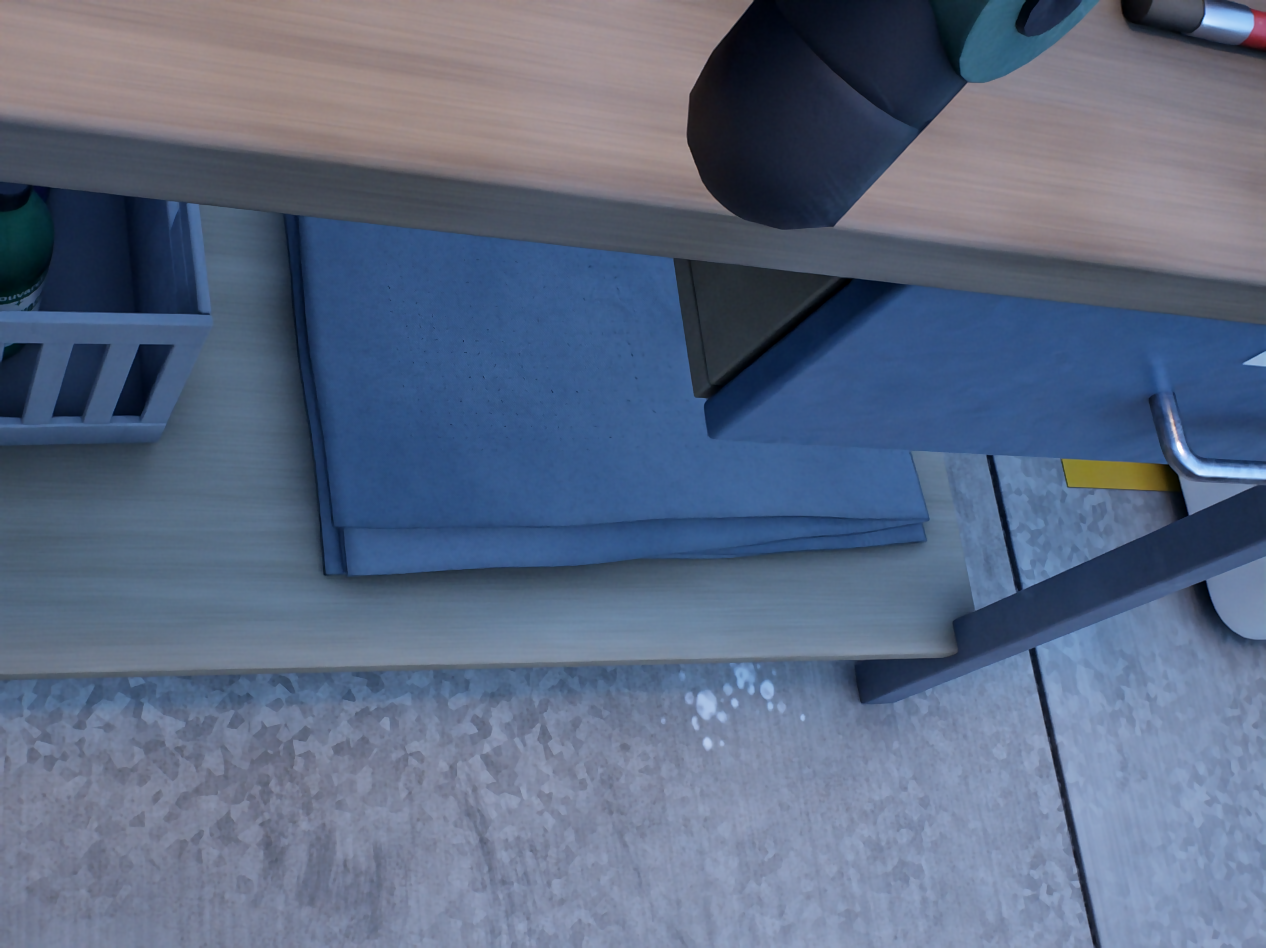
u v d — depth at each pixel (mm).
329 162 414
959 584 1370
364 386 1153
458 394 1190
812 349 610
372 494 1124
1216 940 1560
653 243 482
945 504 1397
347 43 428
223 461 1107
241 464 1112
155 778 1161
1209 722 1665
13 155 391
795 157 80
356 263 1189
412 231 1225
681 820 1343
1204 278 564
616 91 465
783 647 1263
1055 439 745
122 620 1035
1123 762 1590
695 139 84
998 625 1297
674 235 479
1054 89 559
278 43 417
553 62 458
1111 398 699
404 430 1156
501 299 1240
